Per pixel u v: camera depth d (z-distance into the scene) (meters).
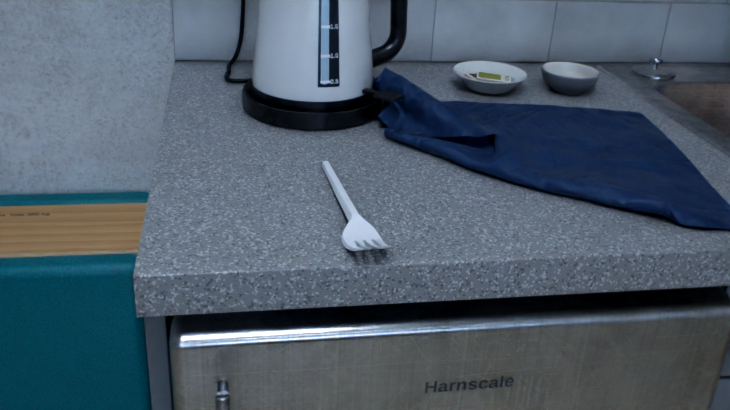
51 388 1.088
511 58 1.248
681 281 0.716
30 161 1.193
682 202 0.793
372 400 0.713
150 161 1.227
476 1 1.196
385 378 0.704
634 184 0.825
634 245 0.707
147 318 0.679
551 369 0.735
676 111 1.061
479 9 1.203
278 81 0.920
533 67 1.232
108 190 1.236
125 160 1.219
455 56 1.230
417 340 0.692
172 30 1.145
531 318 0.710
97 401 1.111
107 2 1.111
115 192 1.222
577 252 0.689
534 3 1.214
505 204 0.770
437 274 0.665
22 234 1.083
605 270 0.695
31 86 1.144
